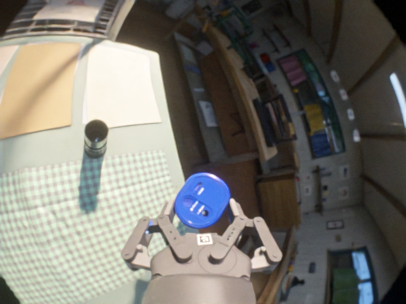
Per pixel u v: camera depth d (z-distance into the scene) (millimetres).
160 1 1305
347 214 1337
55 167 114
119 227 165
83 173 146
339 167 1665
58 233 93
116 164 188
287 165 2411
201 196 169
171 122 1282
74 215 121
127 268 147
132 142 217
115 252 145
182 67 1613
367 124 933
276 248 84
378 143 726
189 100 1557
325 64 1467
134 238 97
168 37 1407
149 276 167
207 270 73
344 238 961
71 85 137
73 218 118
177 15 1706
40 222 74
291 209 1881
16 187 58
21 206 59
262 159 839
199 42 1568
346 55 775
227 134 2036
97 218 145
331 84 1514
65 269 76
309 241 1383
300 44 1674
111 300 100
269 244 90
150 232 126
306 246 1320
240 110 937
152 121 253
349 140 1467
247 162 2364
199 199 167
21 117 70
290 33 1715
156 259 80
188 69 1313
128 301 118
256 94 1141
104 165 173
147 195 216
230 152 1978
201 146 1529
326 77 1545
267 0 1478
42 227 74
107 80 190
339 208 1640
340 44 754
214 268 75
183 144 1337
